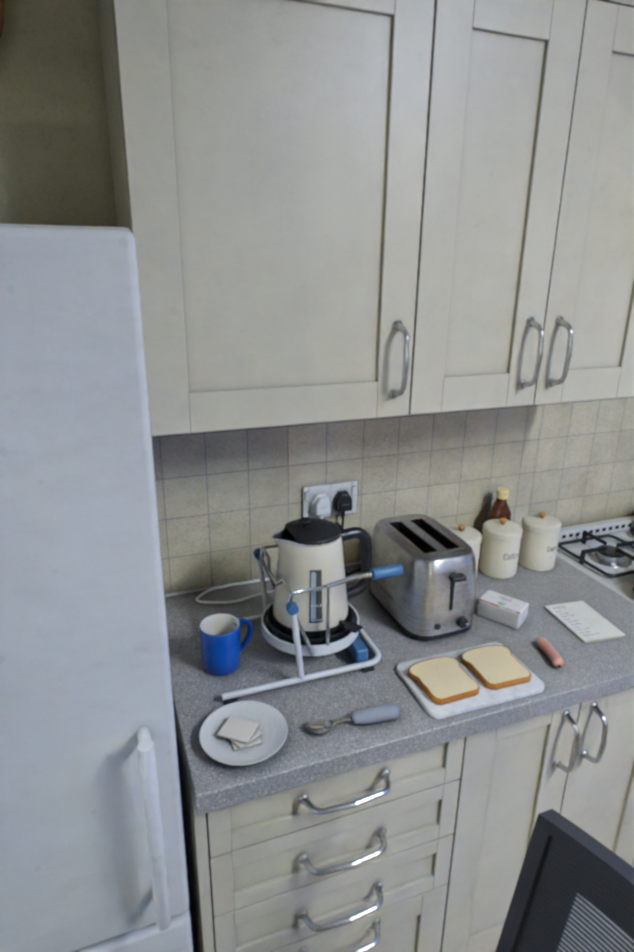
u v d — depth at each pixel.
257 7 0.901
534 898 0.807
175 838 0.948
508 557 1.569
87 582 0.767
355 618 1.312
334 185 1.021
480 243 1.150
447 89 1.029
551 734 1.265
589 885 0.752
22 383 0.669
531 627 1.380
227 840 1.039
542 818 0.782
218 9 0.885
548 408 1.723
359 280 1.089
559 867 0.780
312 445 1.498
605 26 1.093
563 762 1.310
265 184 0.982
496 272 1.182
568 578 1.597
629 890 0.706
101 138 1.149
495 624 1.390
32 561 0.734
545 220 1.175
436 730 1.079
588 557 1.761
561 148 1.139
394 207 1.061
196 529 1.459
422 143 1.043
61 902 0.909
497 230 1.154
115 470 0.735
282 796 1.063
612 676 1.220
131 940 0.984
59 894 0.903
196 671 1.218
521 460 1.748
